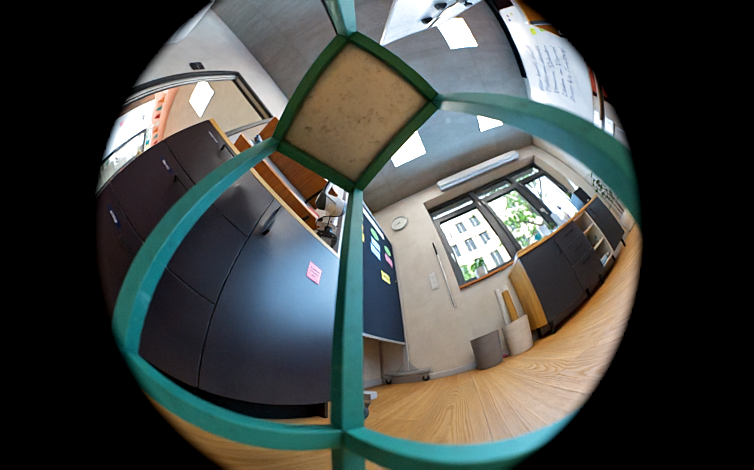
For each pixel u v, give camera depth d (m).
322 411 0.322
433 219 2.649
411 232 2.471
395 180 2.867
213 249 0.287
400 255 2.302
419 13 0.260
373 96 0.372
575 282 0.446
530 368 0.257
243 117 1.612
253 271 0.388
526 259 0.909
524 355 0.487
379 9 0.686
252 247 0.414
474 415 0.171
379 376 1.265
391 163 2.635
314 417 0.289
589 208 0.481
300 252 0.610
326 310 0.602
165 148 0.139
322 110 0.395
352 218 0.425
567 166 1.122
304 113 0.395
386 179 2.853
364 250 1.441
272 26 0.652
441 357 1.158
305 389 0.320
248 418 0.059
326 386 0.389
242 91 0.951
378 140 0.475
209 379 0.117
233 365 0.196
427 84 0.310
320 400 0.330
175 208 0.119
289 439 0.057
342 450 0.069
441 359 1.143
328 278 0.705
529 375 0.208
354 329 0.233
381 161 0.492
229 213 0.365
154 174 0.117
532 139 1.859
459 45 0.995
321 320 0.552
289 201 1.052
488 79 1.325
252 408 0.170
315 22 0.809
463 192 2.590
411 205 2.882
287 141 0.454
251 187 0.473
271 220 0.525
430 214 2.760
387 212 3.126
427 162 2.602
